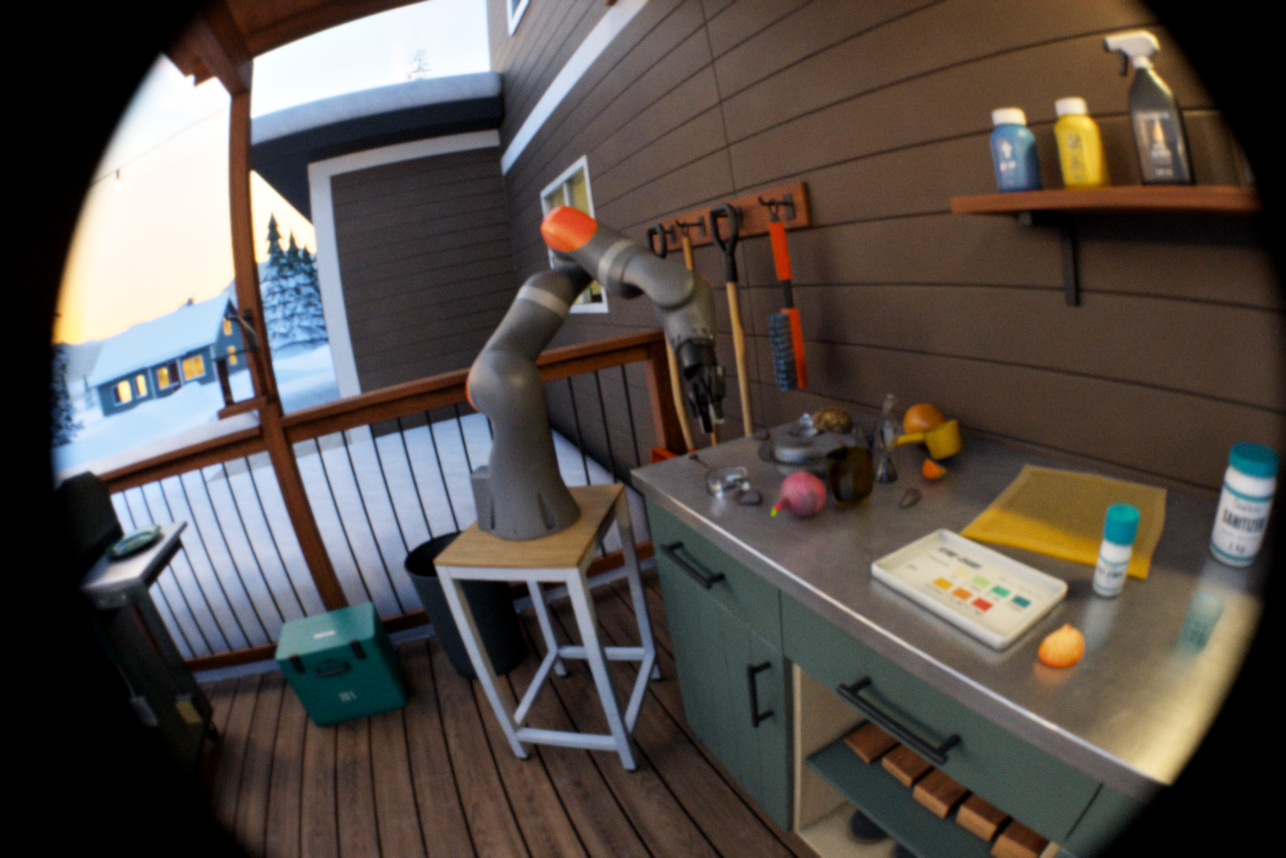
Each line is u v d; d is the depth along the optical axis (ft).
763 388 5.821
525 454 4.199
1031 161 2.243
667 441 7.778
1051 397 2.873
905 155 3.408
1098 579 1.631
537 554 3.985
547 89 9.906
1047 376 2.872
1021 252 2.828
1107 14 1.651
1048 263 2.672
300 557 6.731
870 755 2.774
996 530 2.305
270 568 6.428
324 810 3.556
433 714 5.267
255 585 6.168
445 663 6.258
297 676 4.671
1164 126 1.454
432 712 5.301
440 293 14.922
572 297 4.450
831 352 4.729
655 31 5.805
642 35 6.097
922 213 3.451
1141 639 1.306
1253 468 1.274
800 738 2.870
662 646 6.426
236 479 11.276
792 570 2.387
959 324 3.429
